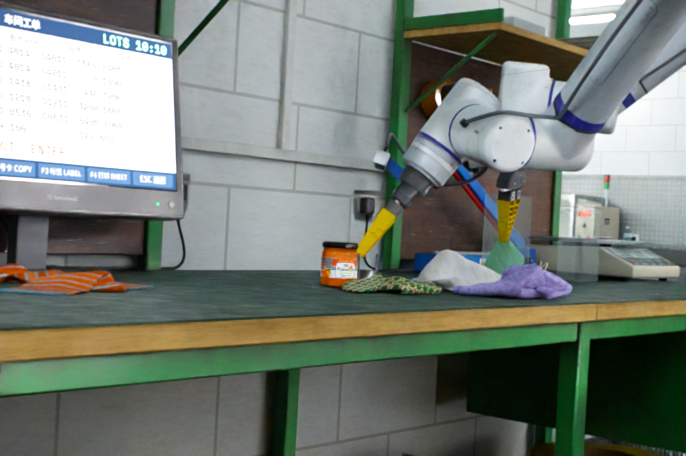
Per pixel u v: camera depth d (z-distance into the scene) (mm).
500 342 1687
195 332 1158
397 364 2736
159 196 1871
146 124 1864
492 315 1602
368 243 1945
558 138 1881
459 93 1964
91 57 1789
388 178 2634
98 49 1801
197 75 2187
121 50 1838
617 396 2516
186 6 2157
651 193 7959
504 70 2230
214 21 2215
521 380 2691
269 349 1295
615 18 1730
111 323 1076
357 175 2583
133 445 2105
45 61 1719
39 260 1785
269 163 2355
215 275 2030
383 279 1842
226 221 2265
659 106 7976
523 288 1819
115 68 1824
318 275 2242
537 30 2575
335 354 1388
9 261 1764
